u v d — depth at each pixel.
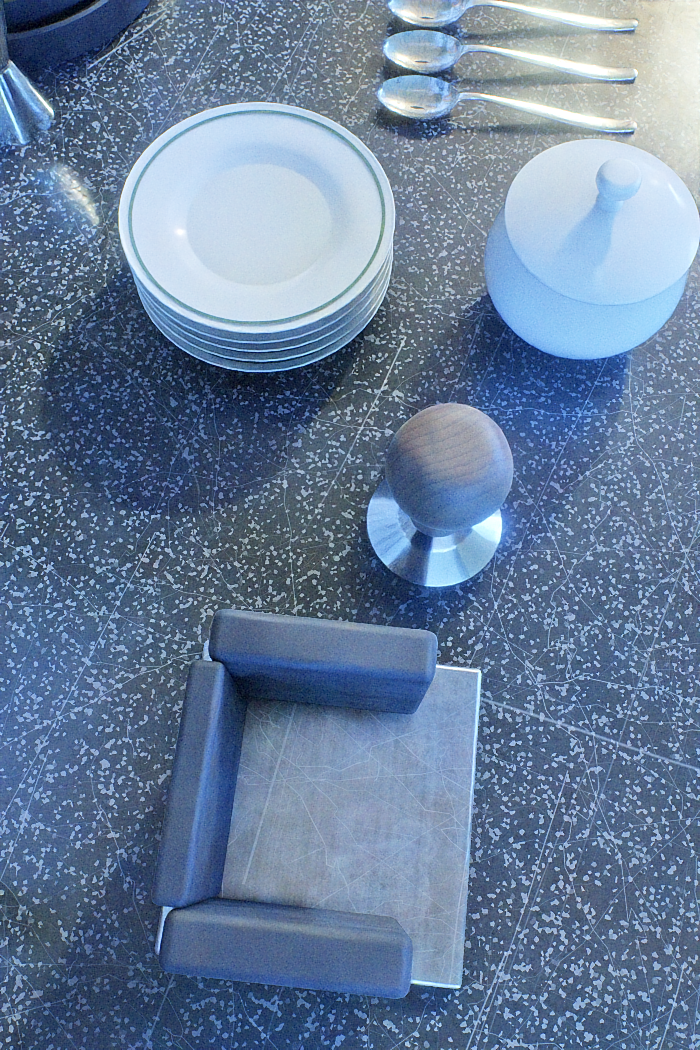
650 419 0.430
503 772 0.378
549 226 0.376
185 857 0.283
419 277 0.452
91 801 0.371
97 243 0.455
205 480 0.416
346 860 0.359
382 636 0.306
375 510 0.398
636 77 0.495
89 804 0.371
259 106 0.425
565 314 0.385
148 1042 0.344
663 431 0.428
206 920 0.278
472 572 0.391
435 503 0.326
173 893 0.279
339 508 0.413
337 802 0.366
